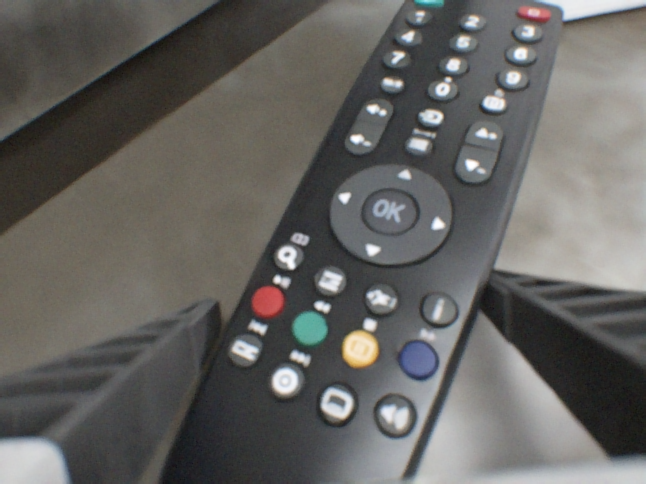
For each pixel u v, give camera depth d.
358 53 0.180
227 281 0.130
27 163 0.169
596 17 0.175
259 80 0.179
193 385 0.114
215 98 0.176
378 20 0.191
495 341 0.111
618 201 0.128
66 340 0.126
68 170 0.164
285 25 0.198
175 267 0.135
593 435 0.062
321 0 0.205
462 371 0.108
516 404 0.103
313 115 0.164
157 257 0.138
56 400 0.060
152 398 0.074
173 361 0.084
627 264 0.118
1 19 0.114
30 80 0.127
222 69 0.186
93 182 0.159
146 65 0.194
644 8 0.174
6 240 0.149
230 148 0.160
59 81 0.133
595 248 0.121
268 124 0.164
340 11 0.198
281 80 0.177
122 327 0.126
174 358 0.084
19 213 0.155
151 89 0.184
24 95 0.128
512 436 0.099
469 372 0.108
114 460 0.060
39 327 0.129
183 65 0.191
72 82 0.136
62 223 0.150
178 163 0.159
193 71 0.188
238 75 0.182
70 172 0.163
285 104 0.169
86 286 0.135
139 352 0.079
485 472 0.096
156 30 0.147
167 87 0.184
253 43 0.193
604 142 0.141
